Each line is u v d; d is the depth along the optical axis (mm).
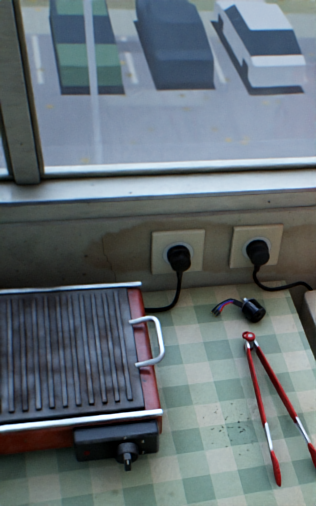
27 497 919
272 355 1126
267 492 978
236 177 1106
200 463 989
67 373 944
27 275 1085
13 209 994
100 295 1035
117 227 1058
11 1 824
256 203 1104
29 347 960
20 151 976
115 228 1059
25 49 880
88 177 1052
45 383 929
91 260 1095
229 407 1053
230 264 1172
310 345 1241
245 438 1025
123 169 1061
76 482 943
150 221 1066
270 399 1074
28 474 939
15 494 919
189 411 1038
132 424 927
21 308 993
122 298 1038
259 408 1041
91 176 1050
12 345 955
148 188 1058
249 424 1041
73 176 1042
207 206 1082
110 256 1099
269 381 1094
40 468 947
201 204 1076
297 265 1229
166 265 1134
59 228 1031
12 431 888
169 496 951
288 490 985
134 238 1084
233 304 1179
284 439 1035
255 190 1083
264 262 1149
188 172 1091
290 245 1185
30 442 915
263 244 1141
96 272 1118
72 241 1056
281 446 1027
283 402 1061
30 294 1016
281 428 1045
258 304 1148
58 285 1118
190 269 1155
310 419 1063
